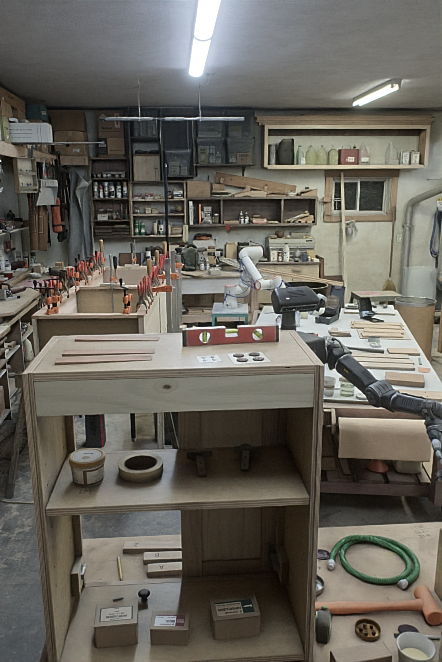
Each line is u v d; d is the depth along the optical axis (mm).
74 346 1343
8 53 4320
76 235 7394
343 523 3256
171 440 3948
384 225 8086
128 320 3186
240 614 1413
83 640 1408
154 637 1386
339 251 8128
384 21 3549
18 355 5385
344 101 6858
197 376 1181
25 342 5892
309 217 7768
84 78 5319
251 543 1632
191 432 1531
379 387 2223
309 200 7922
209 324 8021
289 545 1525
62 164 7207
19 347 5368
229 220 7776
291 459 1443
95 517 3332
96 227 7596
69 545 1492
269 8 3276
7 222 6633
